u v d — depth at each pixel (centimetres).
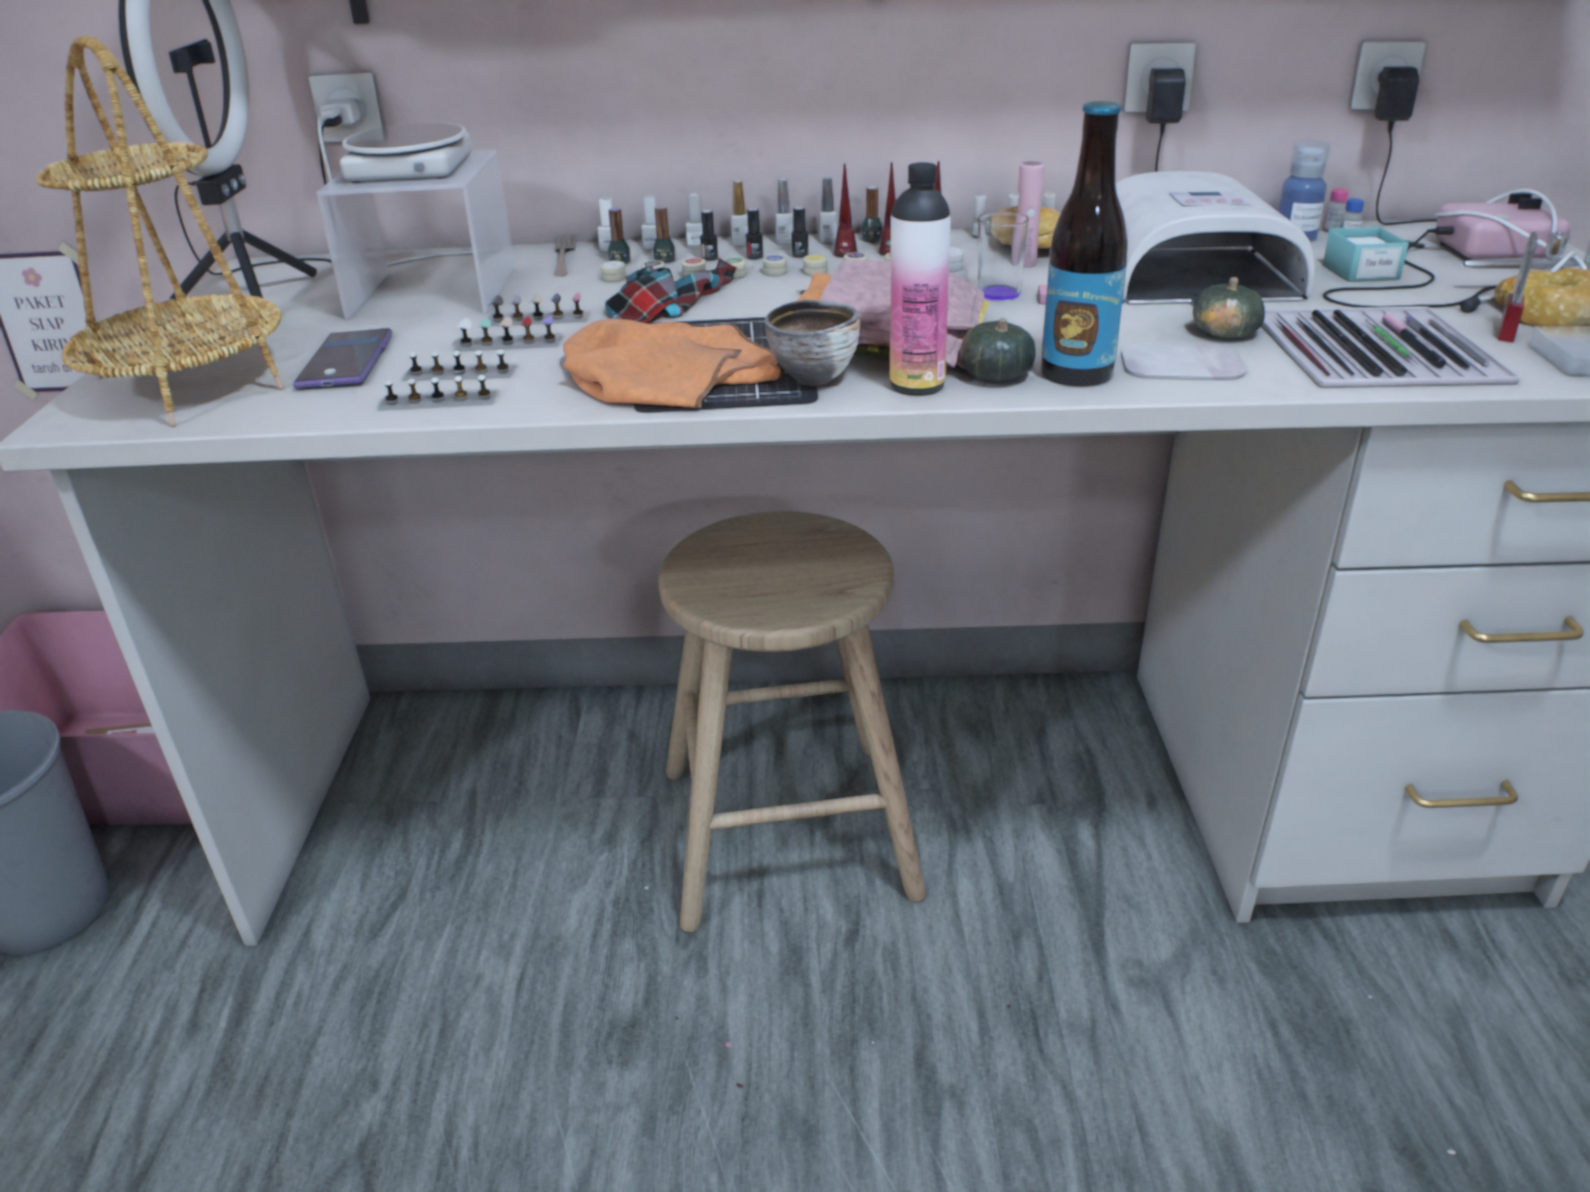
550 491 182.4
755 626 136.6
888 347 121.1
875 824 172.4
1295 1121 129.8
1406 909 154.8
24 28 145.4
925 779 180.1
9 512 183.8
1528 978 144.3
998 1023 142.8
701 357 117.7
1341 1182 123.4
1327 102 151.4
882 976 149.4
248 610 157.4
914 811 174.4
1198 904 157.2
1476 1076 133.2
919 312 108.6
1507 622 126.1
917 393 113.0
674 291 136.0
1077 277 108.3
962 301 121.3
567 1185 126.8
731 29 146.9
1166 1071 136.1
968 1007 144.9
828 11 145.8
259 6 144.7
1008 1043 140.3
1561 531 119.9
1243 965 148.4
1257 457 143.0
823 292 120.5
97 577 124.6
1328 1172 124.5
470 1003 147.7
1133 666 200.8
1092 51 148.3
